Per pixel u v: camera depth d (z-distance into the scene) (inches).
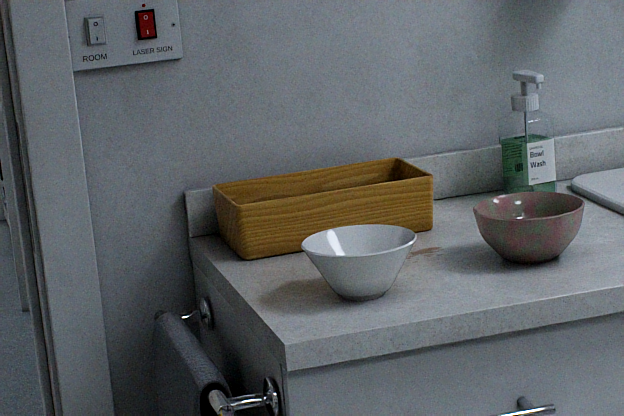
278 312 65.69
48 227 76.74
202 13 77.15
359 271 64.88
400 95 80.94
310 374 63.13
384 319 63.60
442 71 81.30
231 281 70.71
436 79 81.31
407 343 63.16
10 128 77.39
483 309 63.81
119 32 75.89
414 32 80.42
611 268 67.74
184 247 79.47
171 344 71.23
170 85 77.47
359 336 62.51
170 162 78.31
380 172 79.85
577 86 83.62
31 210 76.88
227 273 72.01
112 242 78.37
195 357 68.23
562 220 67.81
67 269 77.46
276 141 79.62
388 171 79.97
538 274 67.79
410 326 63.04
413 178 75.16
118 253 78.57
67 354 78.39
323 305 66.10
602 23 83.24
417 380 64.52
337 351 62.38
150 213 78.59
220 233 77.65
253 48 78.24
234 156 79.17
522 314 64.33
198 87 77.89
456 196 82.33
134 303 79.37
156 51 76.60
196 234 78.79
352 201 74.46
